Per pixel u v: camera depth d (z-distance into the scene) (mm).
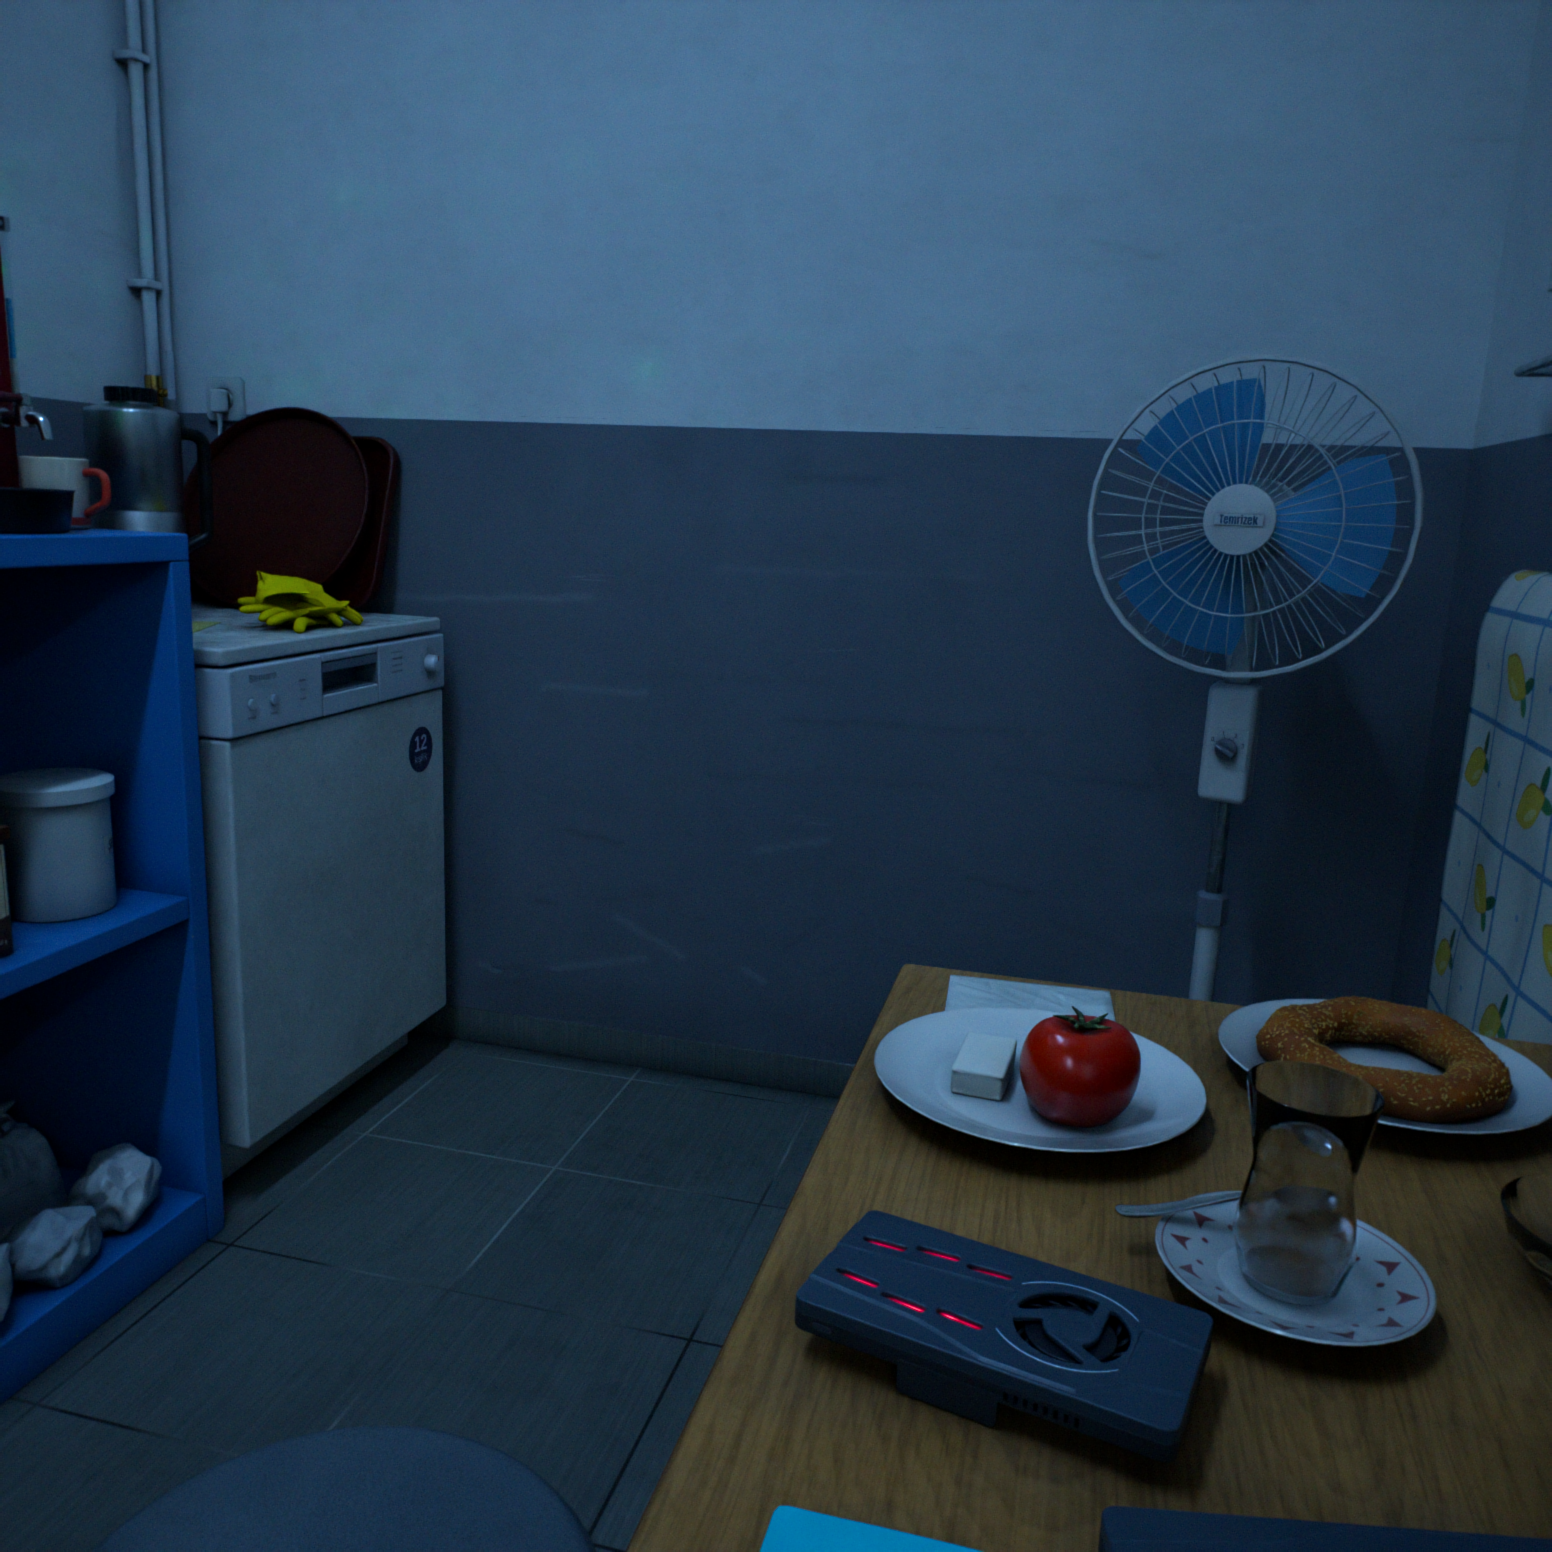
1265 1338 536
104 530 1651
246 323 2374
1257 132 1900
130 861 1744
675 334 2176
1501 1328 550
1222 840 1840
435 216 2243
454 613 2380
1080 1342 487
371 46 2213
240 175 2320
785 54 2046
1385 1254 576
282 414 2355
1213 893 1857
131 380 2350
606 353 2213
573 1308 1720
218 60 2289
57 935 1562
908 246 2054
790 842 2300
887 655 2190
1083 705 2124
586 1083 2383
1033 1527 431
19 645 1721
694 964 2394
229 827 1786
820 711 2239
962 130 2001
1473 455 1901
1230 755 1772
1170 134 1929
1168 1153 690
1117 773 2131
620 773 2358
